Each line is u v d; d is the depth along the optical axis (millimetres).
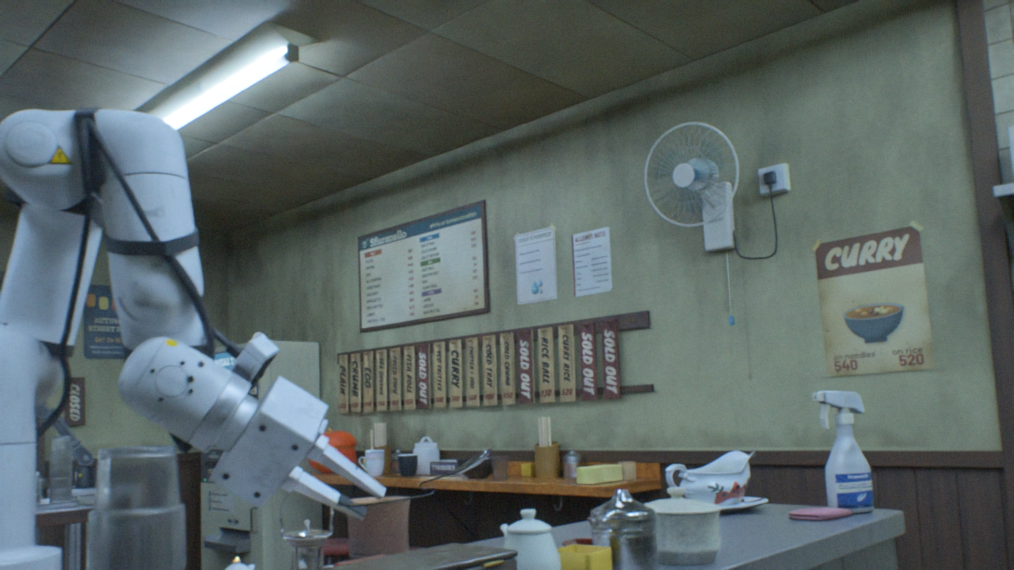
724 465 1660
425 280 3877
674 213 2966
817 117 2616
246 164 3907
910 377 2391
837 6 2574
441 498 3755
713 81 2879
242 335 5066
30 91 2986
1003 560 2209
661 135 3018
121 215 748
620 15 2581
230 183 4201
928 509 2343
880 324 2452
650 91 3060
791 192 2665
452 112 3343
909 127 2422
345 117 3355
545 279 3374
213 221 4959
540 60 2885
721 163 2636
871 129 2498
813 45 2635
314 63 2843
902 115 2438
